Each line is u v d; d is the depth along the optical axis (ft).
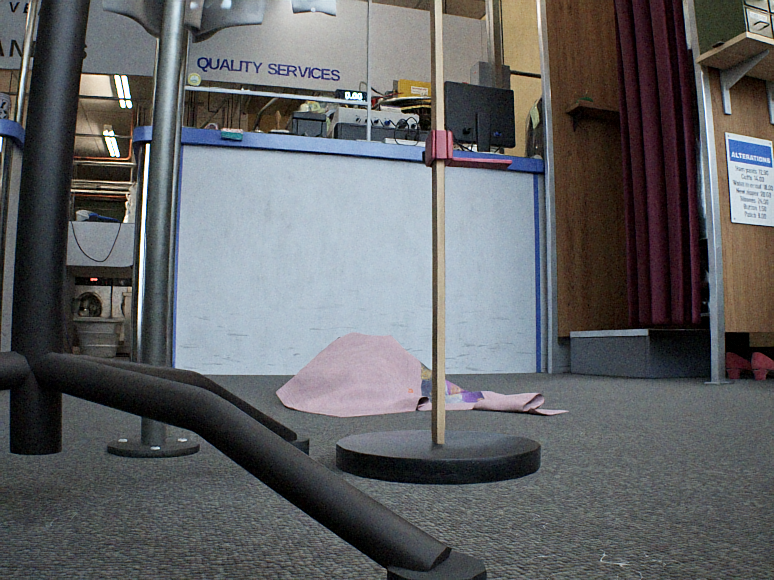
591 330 9.347
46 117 1.264
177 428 2.975
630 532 1.320
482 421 3.414
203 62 15.010
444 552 0.837
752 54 6.011
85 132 28.539
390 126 9.692
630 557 1.156
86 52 14.283
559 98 9.524
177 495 1.654
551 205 9.314
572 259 9.352
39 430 1.219
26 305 1.231
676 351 7.579
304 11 4.551
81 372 1.157
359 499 0.887
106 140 29.829
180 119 4.648
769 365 6.566
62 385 1.179
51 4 1.285
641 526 1.361
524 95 16.021
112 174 36.097
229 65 15.172
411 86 15.010
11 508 1.413
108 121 27.167
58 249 1.273
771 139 6.617
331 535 1.339
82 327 14.250
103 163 21.794
